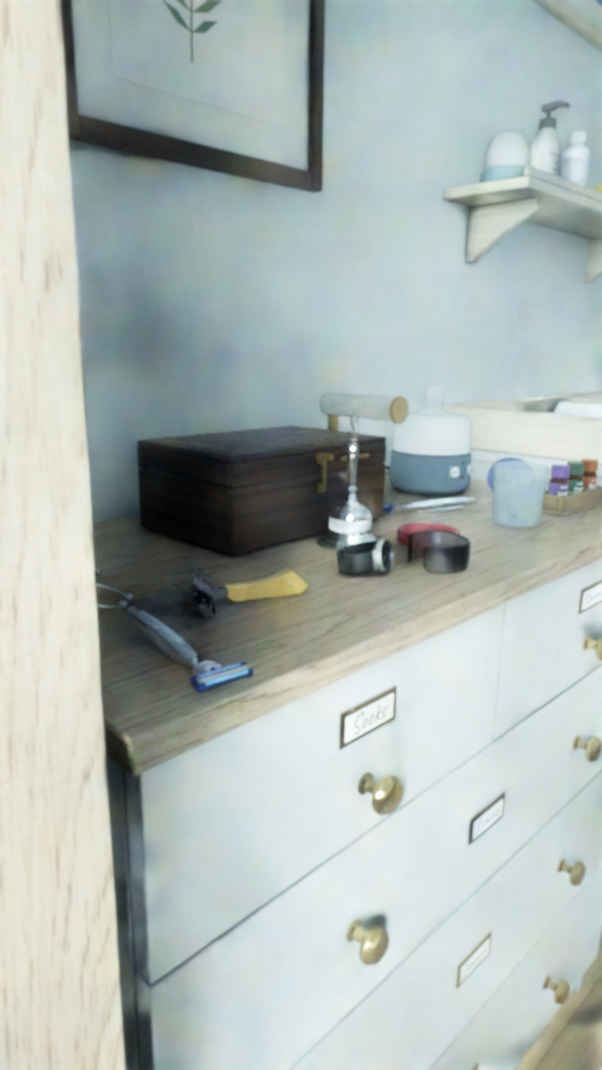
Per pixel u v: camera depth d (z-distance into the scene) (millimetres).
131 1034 506
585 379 1888
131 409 938
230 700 460
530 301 1611
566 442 1199
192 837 477
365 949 614
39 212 218
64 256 226
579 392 1877
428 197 1288
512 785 836
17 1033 268
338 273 1162
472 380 1503
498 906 875
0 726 240
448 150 1304
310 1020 622
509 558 778
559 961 1086
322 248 1127
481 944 854
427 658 647
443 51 1243
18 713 244
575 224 1551
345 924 633
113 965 296
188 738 438
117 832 467
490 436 1295
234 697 463
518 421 1253
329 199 1118
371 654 559
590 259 1759
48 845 263
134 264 902
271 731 513
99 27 805
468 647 698
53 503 239
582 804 1025
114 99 833
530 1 1397
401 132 1206
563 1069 1120
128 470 952
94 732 268
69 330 231
